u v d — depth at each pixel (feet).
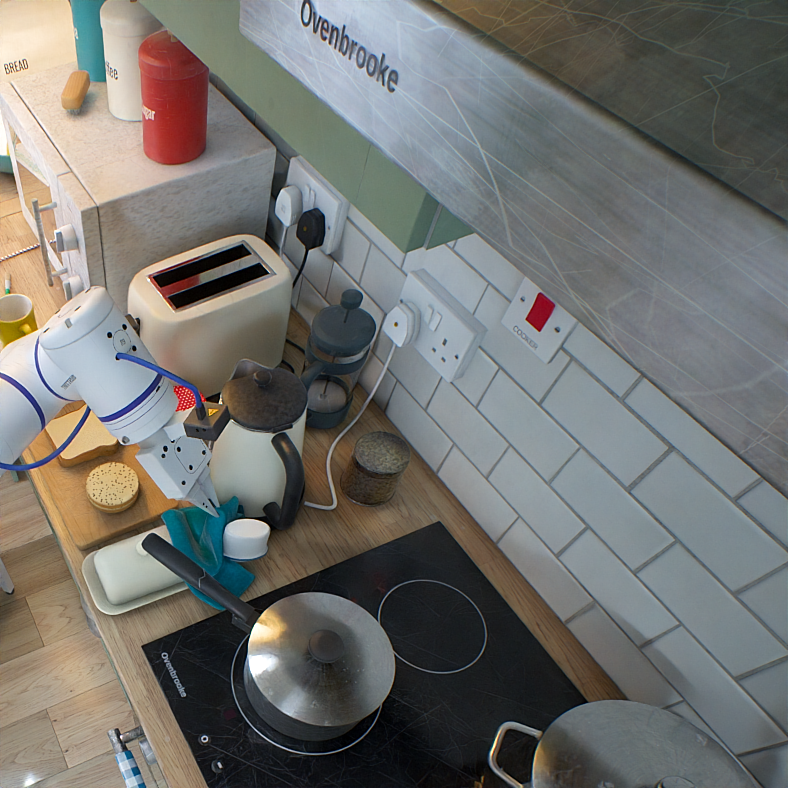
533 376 2.599
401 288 3.113
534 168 0.653
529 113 0.636
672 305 0.582
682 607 2.376
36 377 2.589
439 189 0.773
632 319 0.620
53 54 5.167
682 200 0.543
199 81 3.095
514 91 0.642
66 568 6.754
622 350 0.640
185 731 2.836
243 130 3.512
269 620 2.699
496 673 2.863
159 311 3.212
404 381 3.357
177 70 3.010
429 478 3.406
